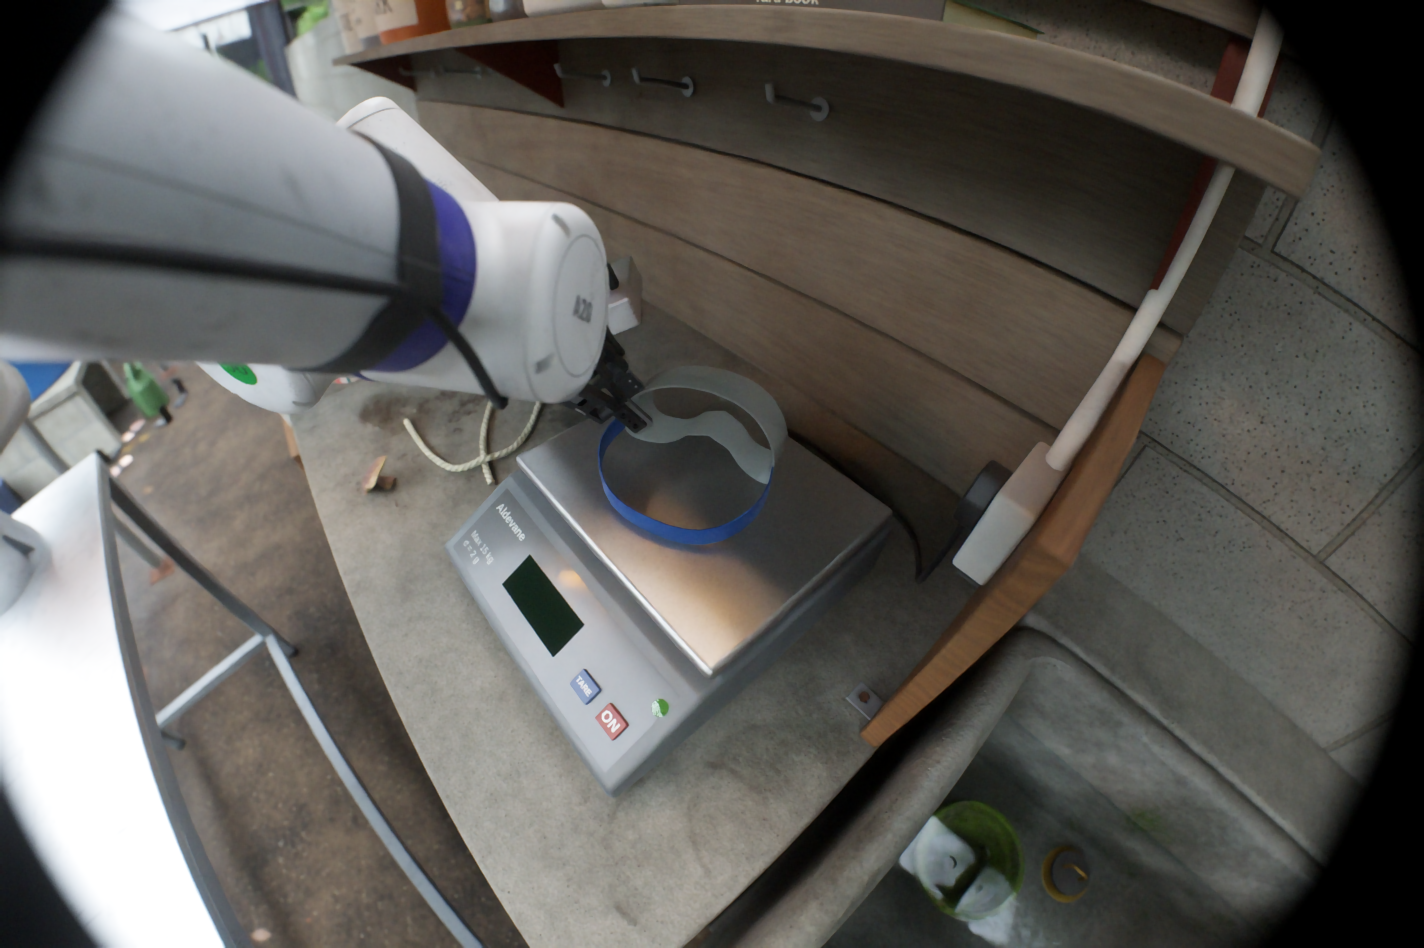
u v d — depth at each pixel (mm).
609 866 354
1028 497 313
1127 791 401
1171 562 430
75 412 1614
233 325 109
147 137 65
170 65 66
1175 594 438
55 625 448
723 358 825
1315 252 228
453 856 949
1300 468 296
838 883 314
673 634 379
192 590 1361
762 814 383
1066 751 452
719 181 593
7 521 477
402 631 488
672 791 396
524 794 390
